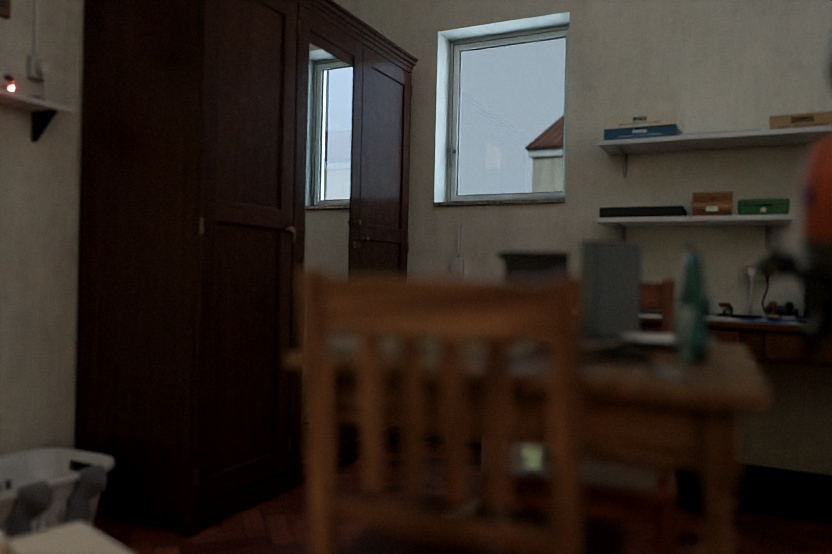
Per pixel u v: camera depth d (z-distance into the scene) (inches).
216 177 88.30
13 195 87.98
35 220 90.78
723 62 116.76
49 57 92.07
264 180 97.66
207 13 86.17
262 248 97.60
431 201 141.07
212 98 87.31
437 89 140.99
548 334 30.27
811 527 95.62
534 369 39.06
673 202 120.17
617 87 124.58
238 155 92.55
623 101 124.09
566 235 128.55
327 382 35.56
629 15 123.73
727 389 33.45
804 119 105.15
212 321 88.23
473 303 31.47
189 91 86.94
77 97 96.05
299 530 90.03
